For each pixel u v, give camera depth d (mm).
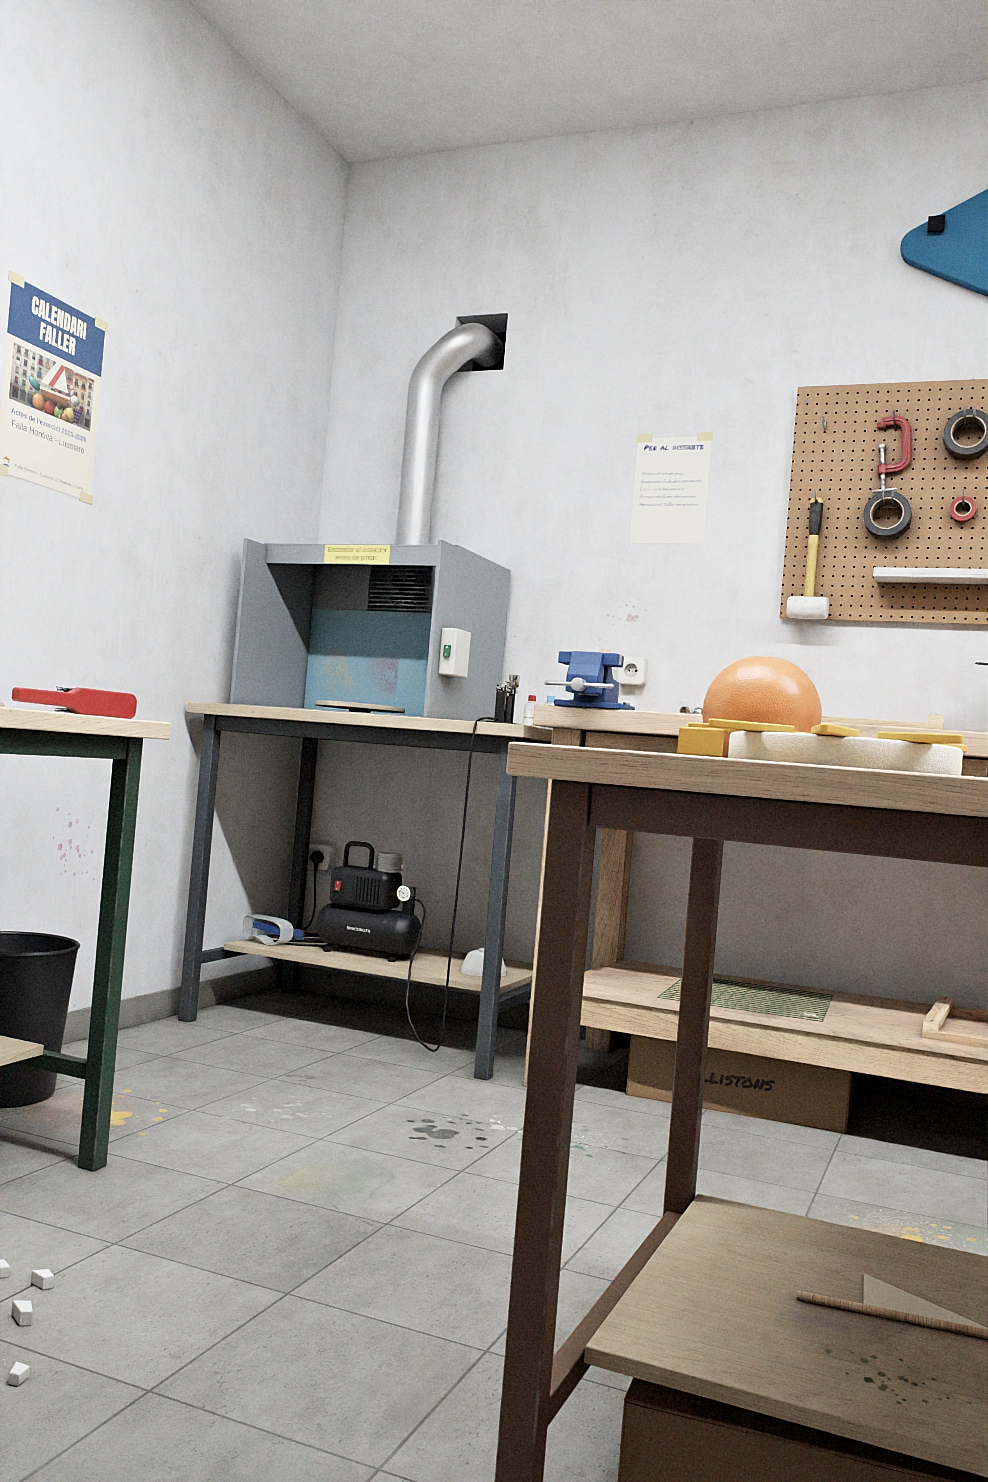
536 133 3544
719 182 3355
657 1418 1204
